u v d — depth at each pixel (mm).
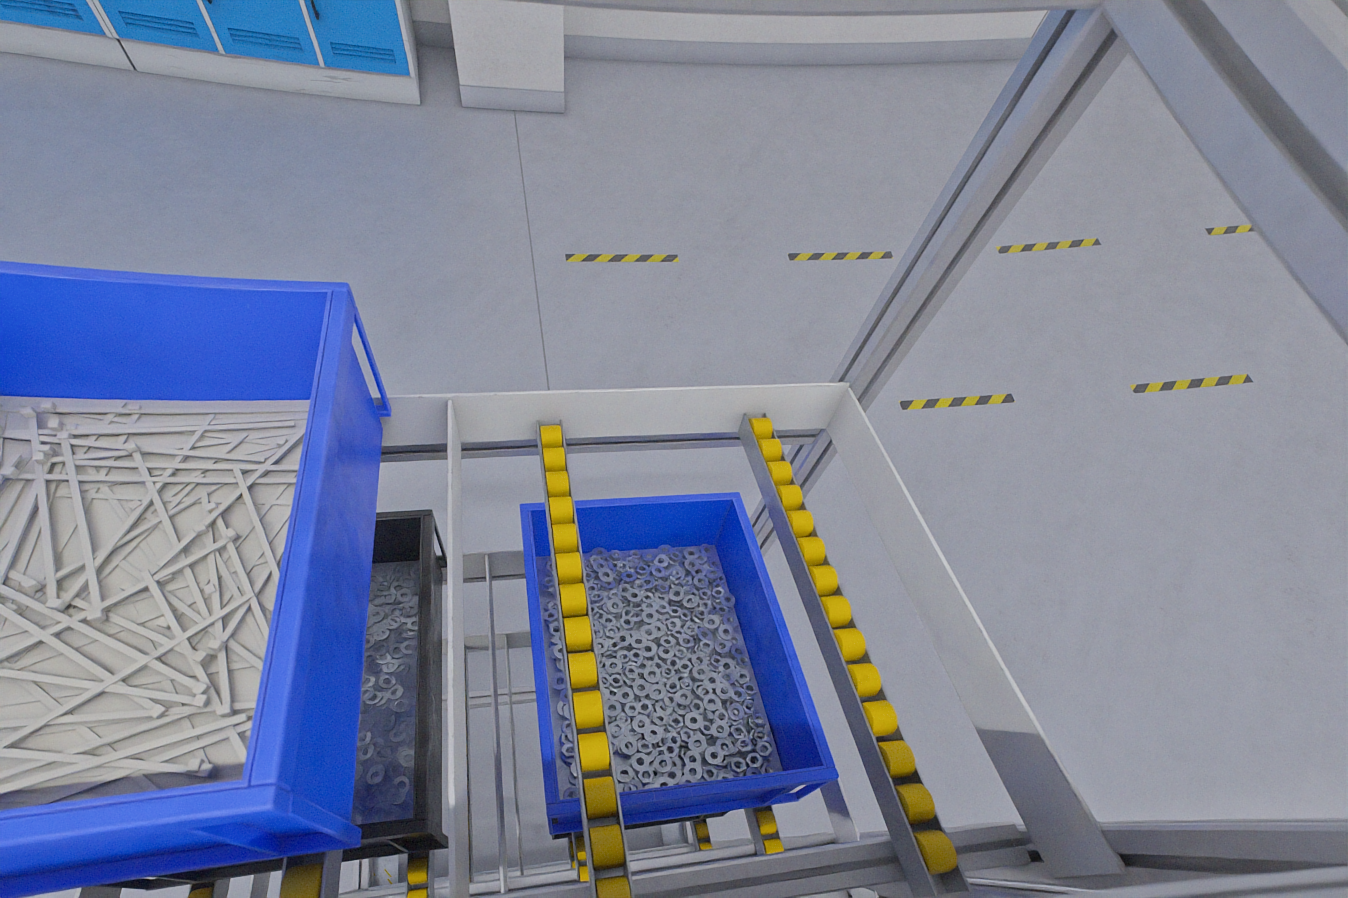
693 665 673
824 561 472
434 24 2728
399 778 578
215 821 221
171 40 2385
